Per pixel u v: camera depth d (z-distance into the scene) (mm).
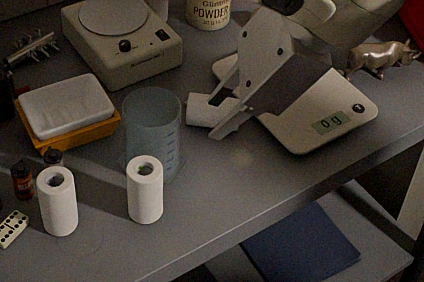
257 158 954
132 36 1046
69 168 920
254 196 906
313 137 963
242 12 1195
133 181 814
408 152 1612
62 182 822
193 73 1072
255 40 639
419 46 1142
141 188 817
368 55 1050
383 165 1707
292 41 582
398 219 1740
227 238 872
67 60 1077
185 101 1016
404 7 1180
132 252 832
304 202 940
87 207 876
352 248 1547
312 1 532
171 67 1070
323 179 935
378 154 990
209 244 854
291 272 1500
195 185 913
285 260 1521
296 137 961
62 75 1051
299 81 610
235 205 893
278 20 609
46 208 809
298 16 546
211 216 878
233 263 1516
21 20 1143
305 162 954
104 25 1054
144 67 1035
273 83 611
